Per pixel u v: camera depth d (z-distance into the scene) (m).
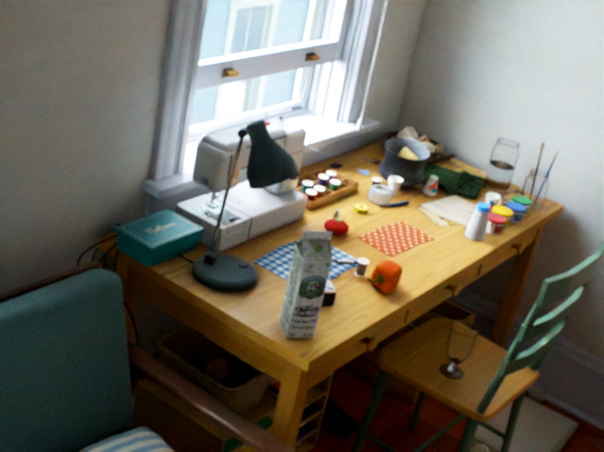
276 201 2.665
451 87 3.436
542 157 3.286
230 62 2.724
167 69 2.429
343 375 3.401
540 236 3.287
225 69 2.716
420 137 3.463
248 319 2.223
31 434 2.025
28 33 2.034
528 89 3.254
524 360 2.494
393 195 3.033
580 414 3.407
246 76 2.813
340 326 2.269
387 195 2.947
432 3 3.395
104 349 2.166
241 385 2.489
